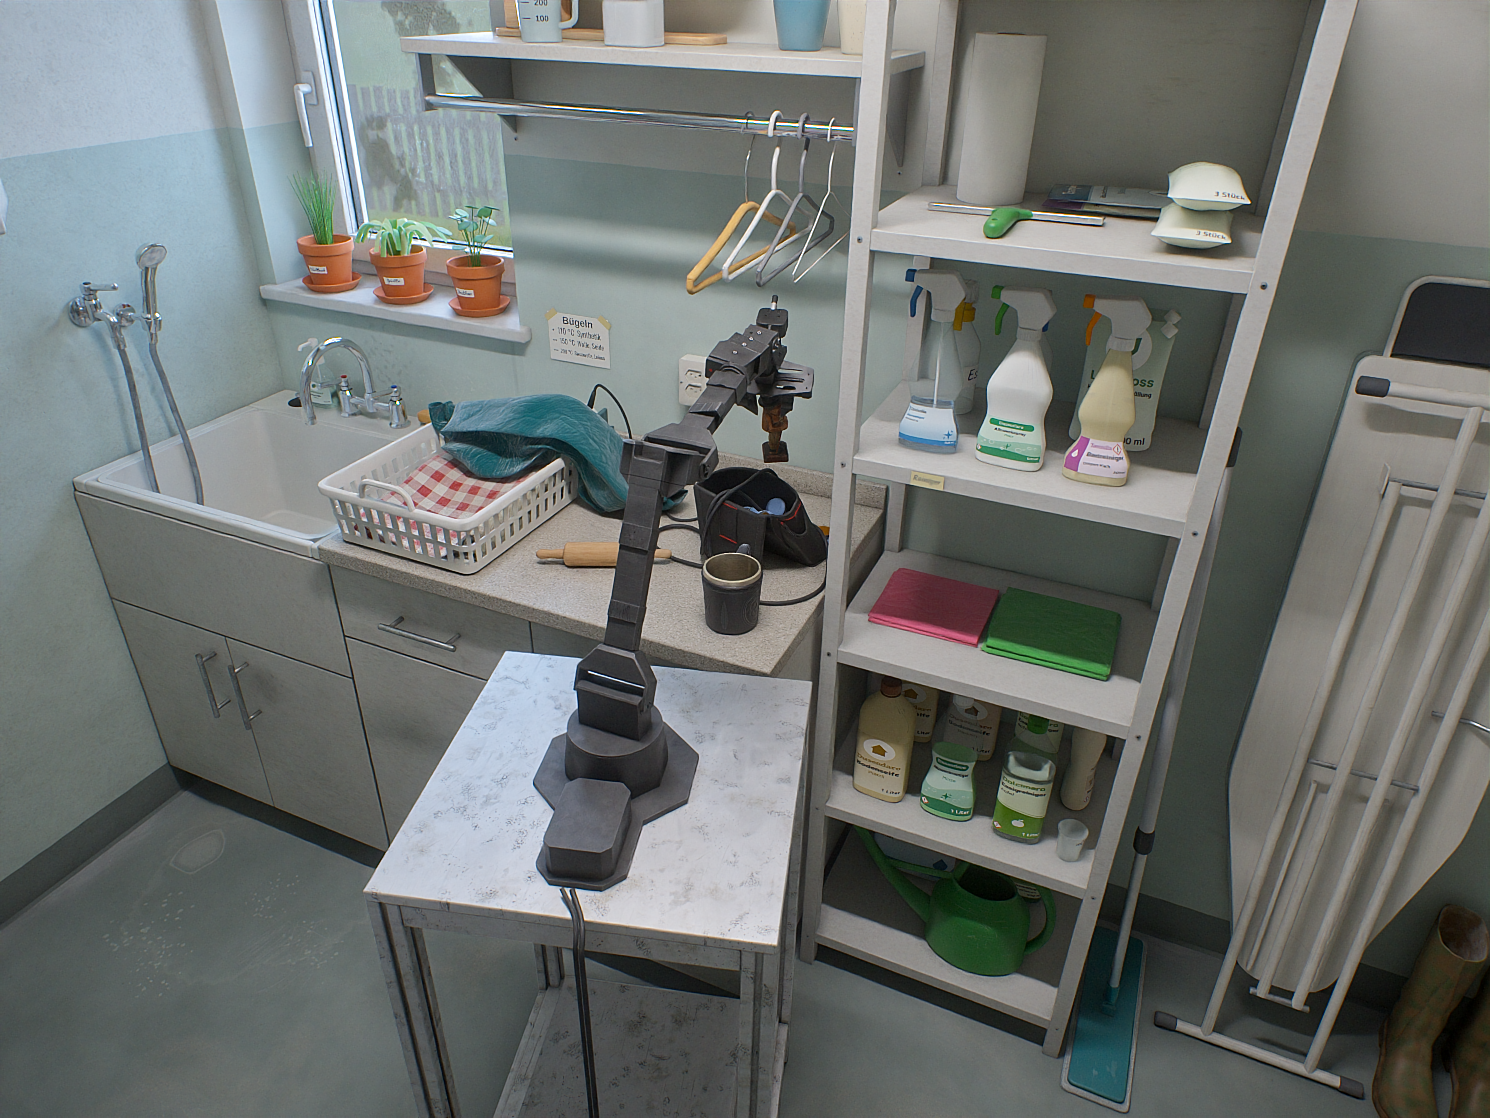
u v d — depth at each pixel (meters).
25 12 1.841
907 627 1.770
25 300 1.950
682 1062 1.669
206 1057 1.929
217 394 2.395
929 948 2.053
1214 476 1.330
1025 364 1.436
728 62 1.474
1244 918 1.864
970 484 1.481
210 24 2.154
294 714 2.158
